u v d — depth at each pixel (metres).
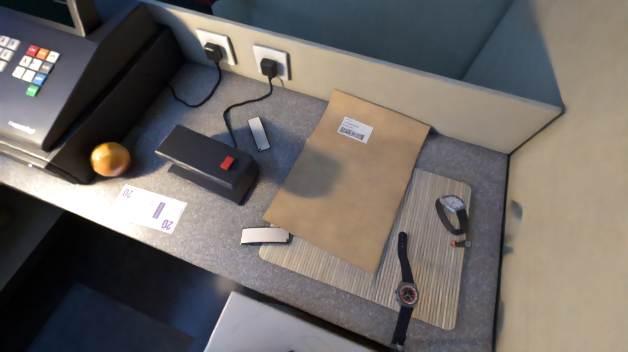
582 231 0.406
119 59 0.629
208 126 0.710
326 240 0.576
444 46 1.266
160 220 0.603
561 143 0.512
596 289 0.357
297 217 0.596
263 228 0.580
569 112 0.519
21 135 0.543
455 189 0.629
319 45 0.610
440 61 1.335
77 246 1.367
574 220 0.426
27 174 0.652
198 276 1.306
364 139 0.688
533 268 0.477
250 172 0.620
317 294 0.539
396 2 1.179
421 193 0.625
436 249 0.572
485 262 0.564
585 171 0.437
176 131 0.606
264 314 0.435
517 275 0.510
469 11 1.109
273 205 0.607
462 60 1.291
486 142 0.663
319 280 0.546
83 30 0.579
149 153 0.676
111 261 1.336
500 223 0.599
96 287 1.286
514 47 0.868
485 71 1.062
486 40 1.178
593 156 0.431
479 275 0.554
